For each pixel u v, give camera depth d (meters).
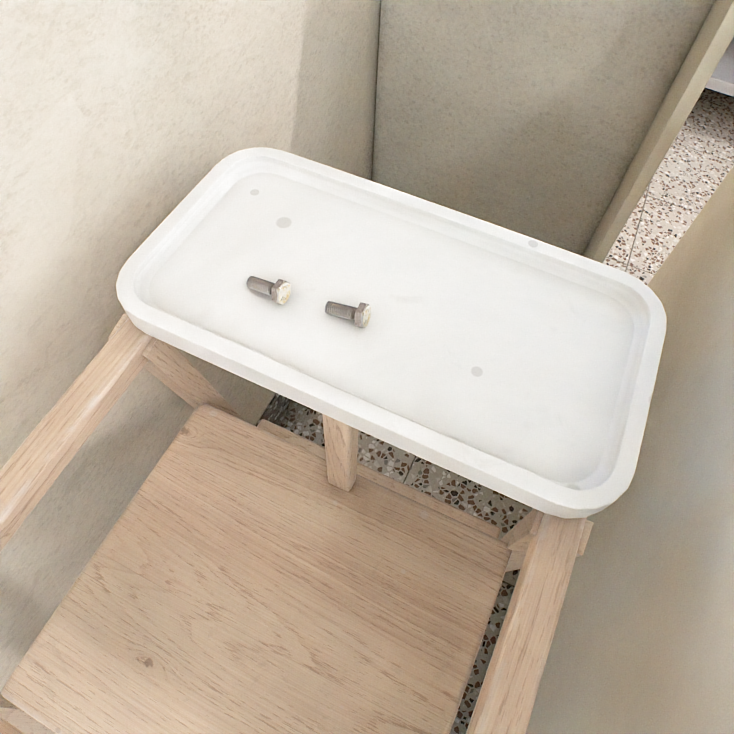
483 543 0.495
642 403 0.355
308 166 0.459
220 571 0.474
